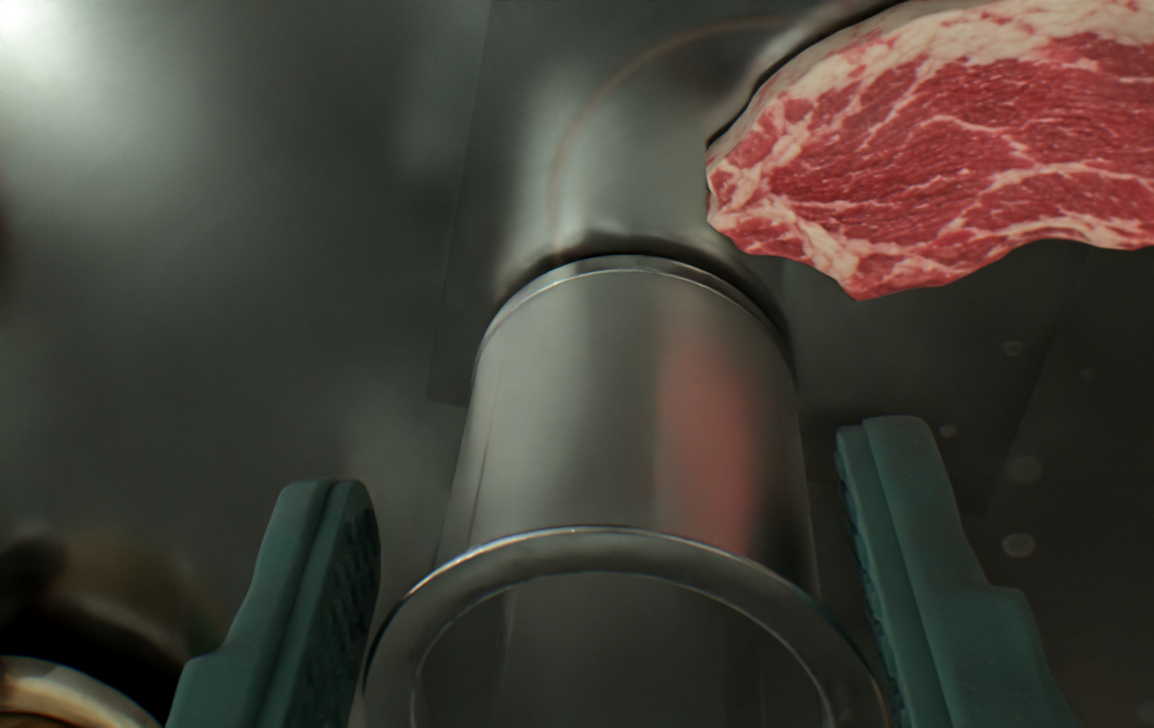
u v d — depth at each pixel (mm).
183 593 266
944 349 220
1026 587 235
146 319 242
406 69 215
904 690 137
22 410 254
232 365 243
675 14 205
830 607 243
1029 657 136
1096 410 220
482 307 230
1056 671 241
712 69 207
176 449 252
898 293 217
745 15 203
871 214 201
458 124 217
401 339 235
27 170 233
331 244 230
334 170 224
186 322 241
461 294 230
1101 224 196
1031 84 190
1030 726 128
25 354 249
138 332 243
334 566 175
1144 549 229
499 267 226
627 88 210
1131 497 225
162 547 262
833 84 195
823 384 226
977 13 188
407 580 256
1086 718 244
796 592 156
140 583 267
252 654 159
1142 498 225
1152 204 194
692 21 205
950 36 189
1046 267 211
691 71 208
